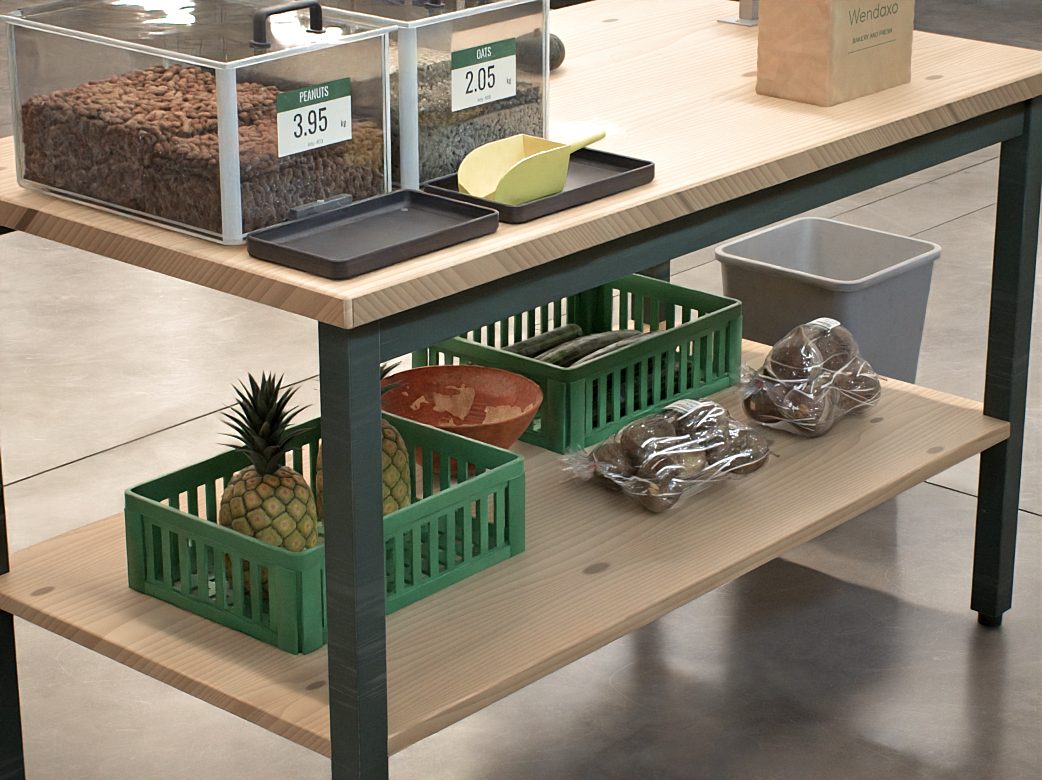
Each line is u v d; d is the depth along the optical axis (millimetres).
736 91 3217
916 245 4051
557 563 3086
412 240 2522
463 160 2709
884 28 3192
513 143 2764
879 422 3542
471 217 2645
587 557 3103
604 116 3093
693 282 5225
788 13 3139
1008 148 3429
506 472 3055
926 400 3626
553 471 3370
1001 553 3614
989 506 3603
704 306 3702
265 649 2862
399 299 2473
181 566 2946
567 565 3081
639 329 3800
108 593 3005
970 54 3419
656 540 3152
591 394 3433
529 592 3007
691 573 3058
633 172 2769
